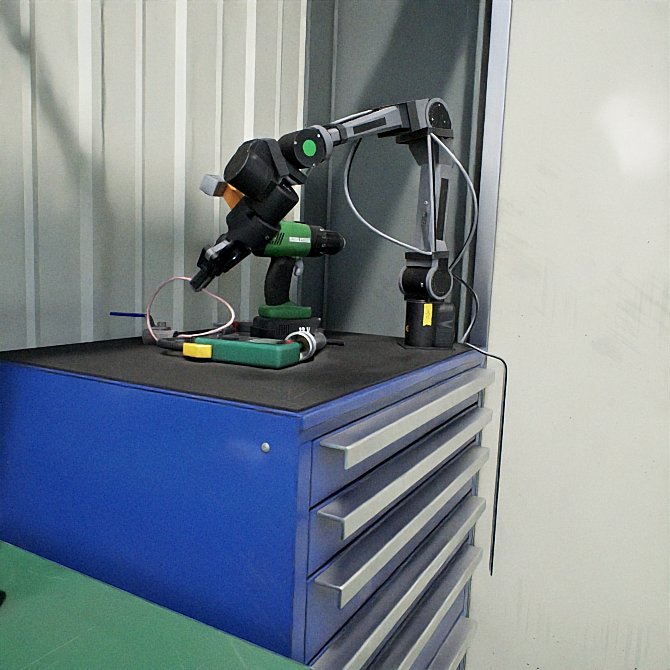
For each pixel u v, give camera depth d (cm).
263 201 88.7
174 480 68.8
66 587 59.3
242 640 52.2
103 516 75.2
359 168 159.6
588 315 124.4
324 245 112.2
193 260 128.2
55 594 58.0
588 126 121.4
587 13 119.8
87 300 104.5
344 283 164.7
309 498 63.0
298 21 154.1
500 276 132.4
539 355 129.8
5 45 88.8
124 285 112.5
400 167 154.1
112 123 106.8
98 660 48.8
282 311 109.0
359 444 64.6
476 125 131.7
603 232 121.7
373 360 94.5
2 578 60.5
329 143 91.8
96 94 101.5
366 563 69.7
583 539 128.6
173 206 121.6
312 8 149.3
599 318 123.4
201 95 125.7
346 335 127.5
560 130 124.0
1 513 85.7
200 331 124.1
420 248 109.7
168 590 70.7
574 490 128.7
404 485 77.8
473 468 108.0
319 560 66.3
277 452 61.4
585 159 122.2
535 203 127.6
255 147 85.3
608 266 121.8
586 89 121.1
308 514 63.2
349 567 68.6
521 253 129.8
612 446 124.3
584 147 122.1
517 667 137.9
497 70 128.6
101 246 105.2
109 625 53.4
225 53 131.0
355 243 162.0
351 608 75.0
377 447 68.9
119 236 110.4
